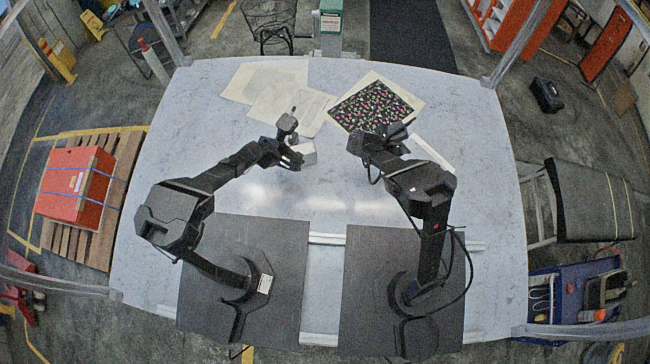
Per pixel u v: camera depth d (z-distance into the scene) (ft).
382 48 7.562
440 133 3.032
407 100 3.191
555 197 3.442
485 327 2.265
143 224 1.051
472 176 2.841
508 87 7.228
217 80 3.342
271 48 7.591
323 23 3.657
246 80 3.317
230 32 7.992
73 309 4.800
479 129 3.069
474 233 2.614
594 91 7.788
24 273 1.085
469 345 4.738
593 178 3.373
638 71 6.288
